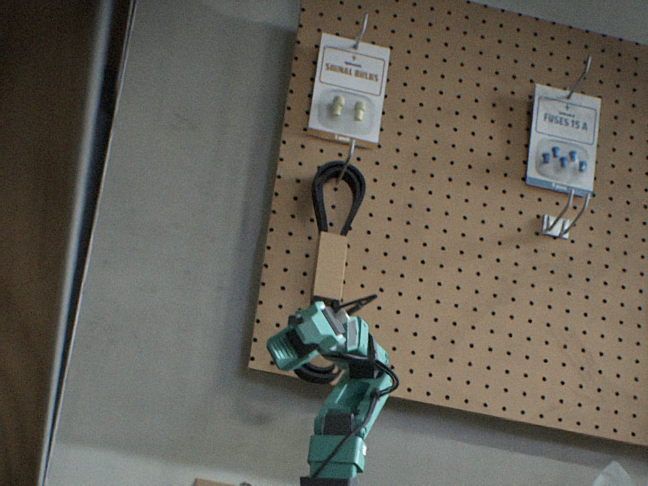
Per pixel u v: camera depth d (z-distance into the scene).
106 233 1.816
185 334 1.800
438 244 1.855
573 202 1.919
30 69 0.506
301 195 1.832
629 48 2.013
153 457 1.744
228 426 1.777
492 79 1.947
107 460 1.730
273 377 1.809
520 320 1.849
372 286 1.816
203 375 1.789
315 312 1.302
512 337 1.839
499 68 1.955
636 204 1.940
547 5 2.070
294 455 1.785
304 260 1.806
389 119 1.893
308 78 1.884
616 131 1.967
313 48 1.899
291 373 1.758
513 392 1.817
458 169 1.894
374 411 1.494
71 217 0.530
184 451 1.755
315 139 1.860
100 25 0.411
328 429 1.451
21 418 0.891
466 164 1.899
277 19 1.963
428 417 1.840
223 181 1.873
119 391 1.759
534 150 1.921
